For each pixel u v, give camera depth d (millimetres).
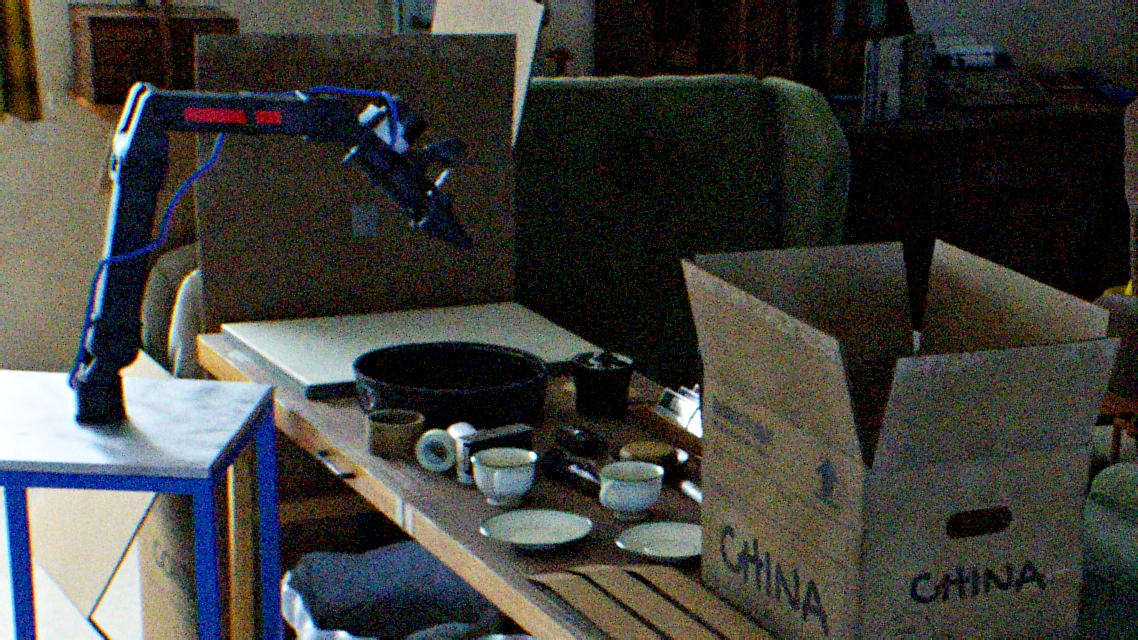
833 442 2707
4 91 5653
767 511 2869
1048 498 2809
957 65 6932
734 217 4992
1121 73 7435
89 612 4082
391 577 4155
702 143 4928
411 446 3453
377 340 3942
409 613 4206
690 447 3546
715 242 4972
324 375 3733
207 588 3318
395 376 3734
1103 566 3105
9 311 5904
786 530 2832
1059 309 2866
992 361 2652
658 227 4898
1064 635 2887
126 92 5667
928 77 6649
